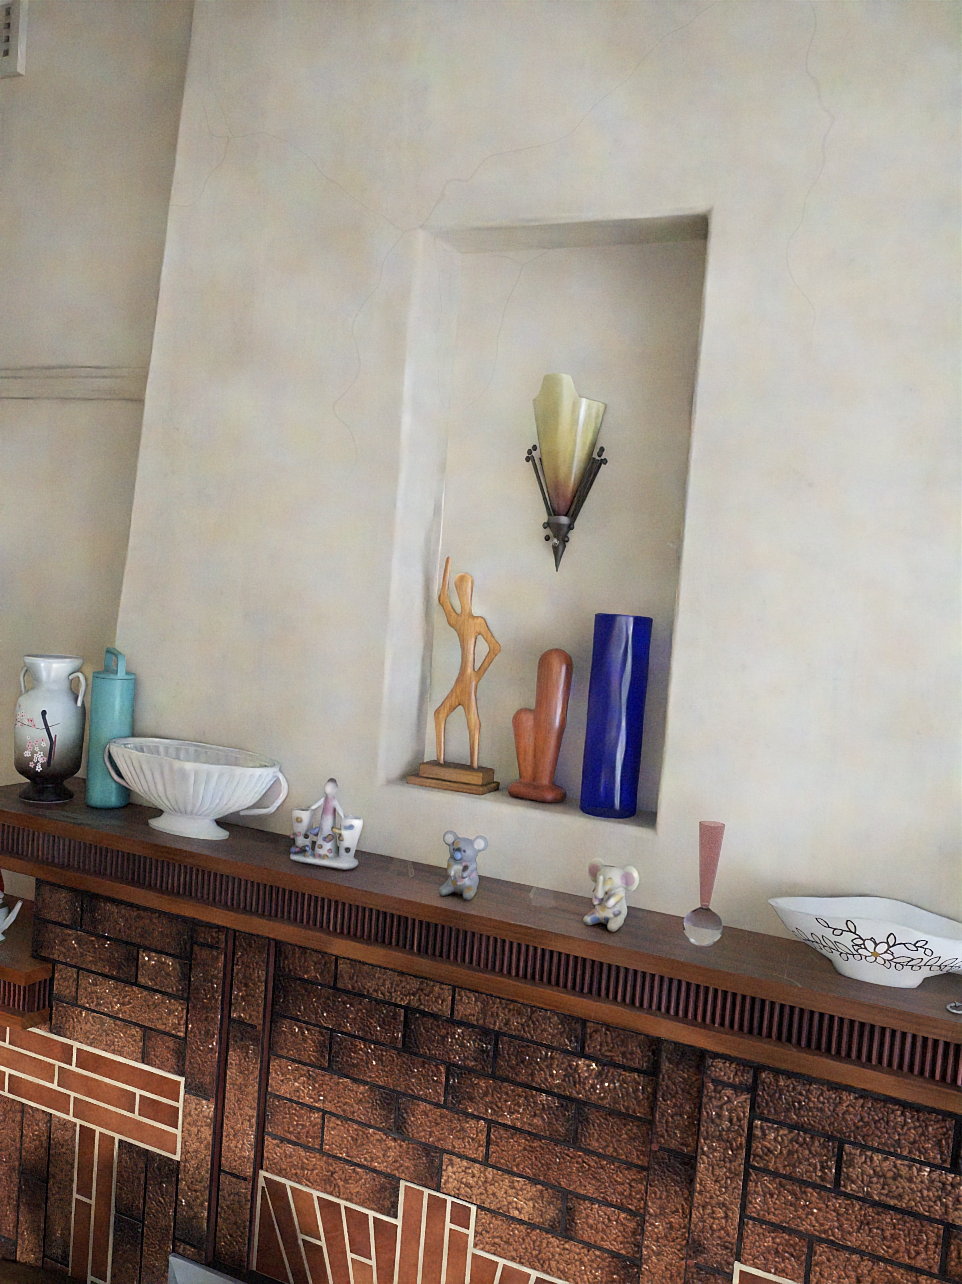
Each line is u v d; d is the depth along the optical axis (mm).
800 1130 1466
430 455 1909
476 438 1930
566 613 1866
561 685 1806
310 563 1924
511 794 1836
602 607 1839
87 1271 2007
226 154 1980
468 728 1872
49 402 2311
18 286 2341
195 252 2014
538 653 1889
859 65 1524
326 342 1900
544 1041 1658
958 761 1491
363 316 1868
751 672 1606
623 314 1812
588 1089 1631
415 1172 1758
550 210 1721
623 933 1556
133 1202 1956
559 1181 1654
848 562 1545
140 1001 1938
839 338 1544
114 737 2032
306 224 1912
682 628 1647
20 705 2047
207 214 2001
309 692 1931
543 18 1719
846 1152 1437
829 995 1382
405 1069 1761
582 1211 1639
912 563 1510
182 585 2045
